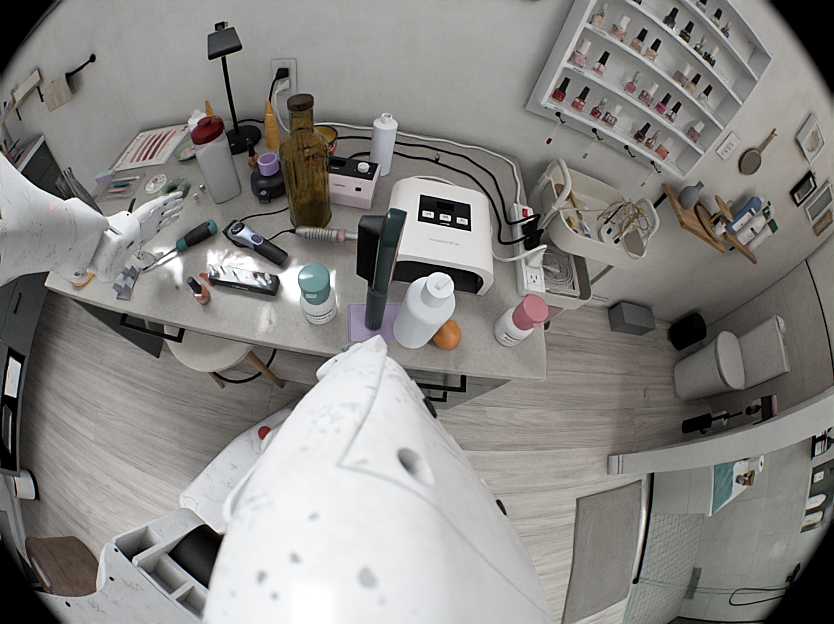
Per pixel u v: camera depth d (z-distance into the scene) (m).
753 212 0.618
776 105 0.250
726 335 1.188
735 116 0.372
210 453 0.996
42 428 0.691
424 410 0.060
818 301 0.573
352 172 0.625
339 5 0.459
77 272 0.221
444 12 0.474
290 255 0.585
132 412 0.962
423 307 0.406
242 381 0.992
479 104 0.705
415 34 0.536
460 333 0.530
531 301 0.490
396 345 0.547
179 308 0.497
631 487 1.179
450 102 0.712
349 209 0.654
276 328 0.521
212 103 0.680
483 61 0.585
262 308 0.531
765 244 0.800
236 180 0.592
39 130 0.417
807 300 0.685
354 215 0.649
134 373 1.036
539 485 1.162
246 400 1.122
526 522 1.082
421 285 0.416
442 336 0.520
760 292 1.146
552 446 1.247
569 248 0.743
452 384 0.741
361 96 0.710
